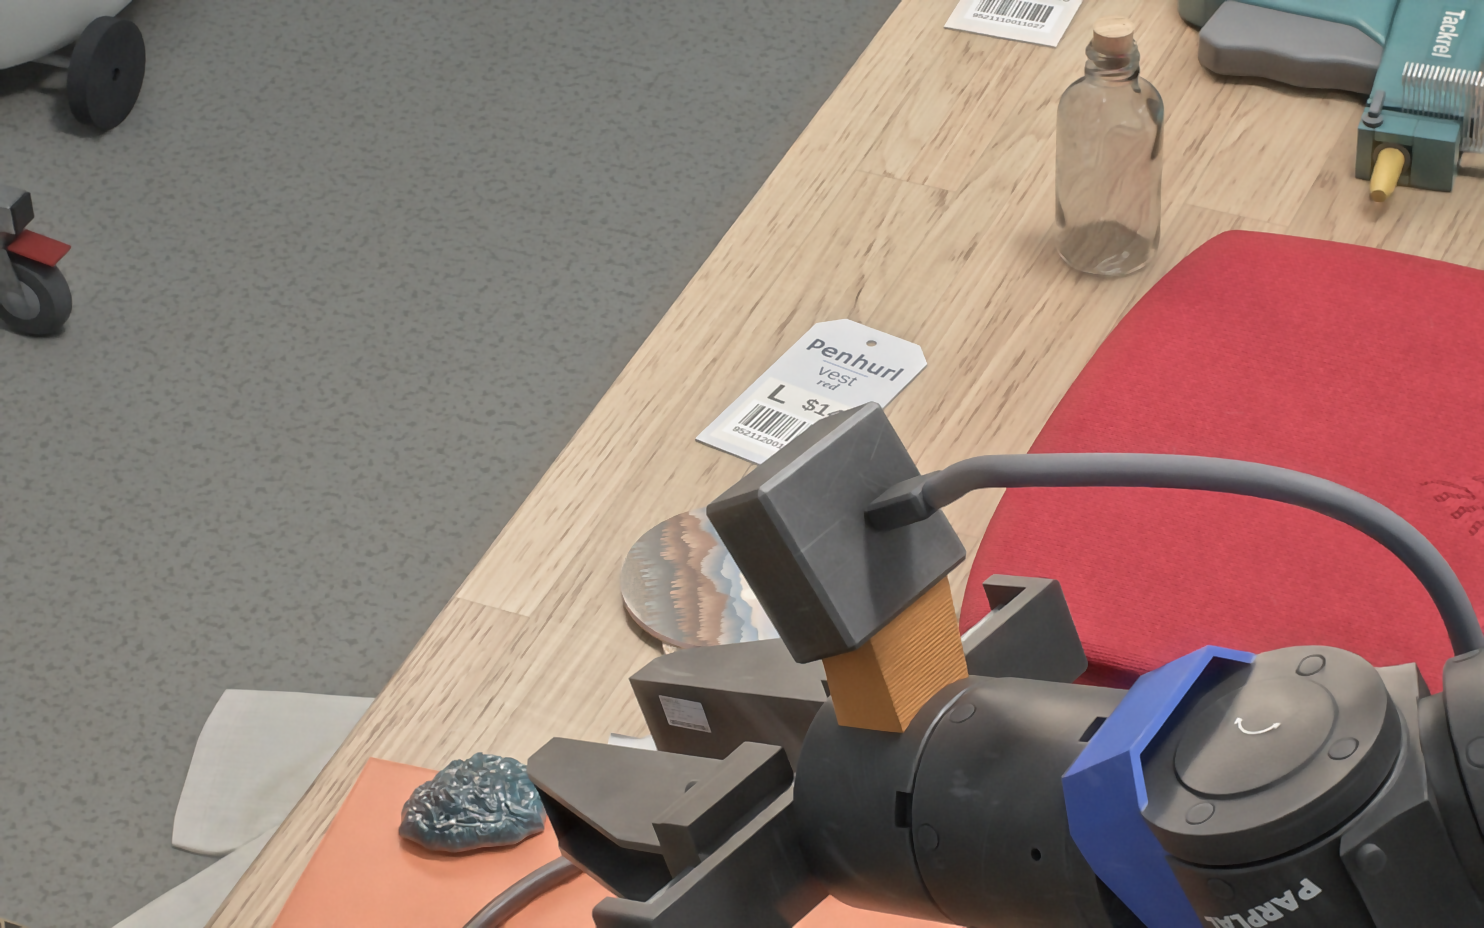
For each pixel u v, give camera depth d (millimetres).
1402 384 1397
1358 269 1453
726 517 872
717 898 889
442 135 3175
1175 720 834
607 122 3181
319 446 2871
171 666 2691
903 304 1479
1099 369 1409
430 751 1299
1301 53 1565
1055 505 1351
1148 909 834
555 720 1309
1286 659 832
